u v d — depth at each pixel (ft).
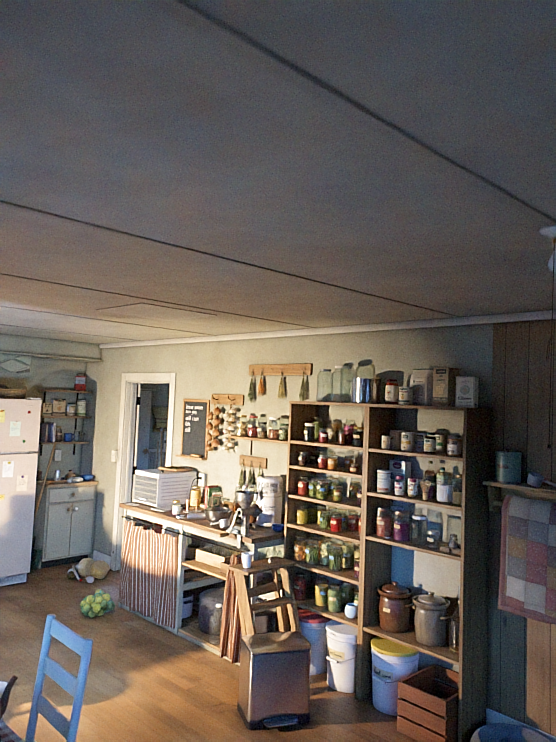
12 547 19.550
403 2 3.001
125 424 22.050
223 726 11.794
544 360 11.716
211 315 14.064
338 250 7.758
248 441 17.397
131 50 3.505
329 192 5.658
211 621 15.762
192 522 15.807
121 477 21.945
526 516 11.284
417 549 12.269
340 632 13.443
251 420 17.366
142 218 6.736
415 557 13.408
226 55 3.507
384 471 13.182
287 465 14.903
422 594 13.236
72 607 17.955
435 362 13.361
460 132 4.350
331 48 3.396
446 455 12.183
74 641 8.037
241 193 5.785
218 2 3.055
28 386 22.677
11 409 19.532
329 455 14.276
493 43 3.305
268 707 11.838
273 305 12.377
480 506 12.039
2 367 20.983
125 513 18.220
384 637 12.685
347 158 4.870
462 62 3.488
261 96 3.949
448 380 12.514
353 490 14.265
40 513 21.992
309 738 11.505
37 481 22.443
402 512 12.849
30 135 4.718
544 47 3.330
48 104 4.202
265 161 4.997
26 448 19.855
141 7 3.124
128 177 5.502
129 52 3.526
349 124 4.286
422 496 12.890
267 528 15.430
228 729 11.696
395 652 12.506
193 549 17.892
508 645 11.872
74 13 3.202
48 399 23.195
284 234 7.124
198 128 4.449
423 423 13.472
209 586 18.175
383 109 4.056
